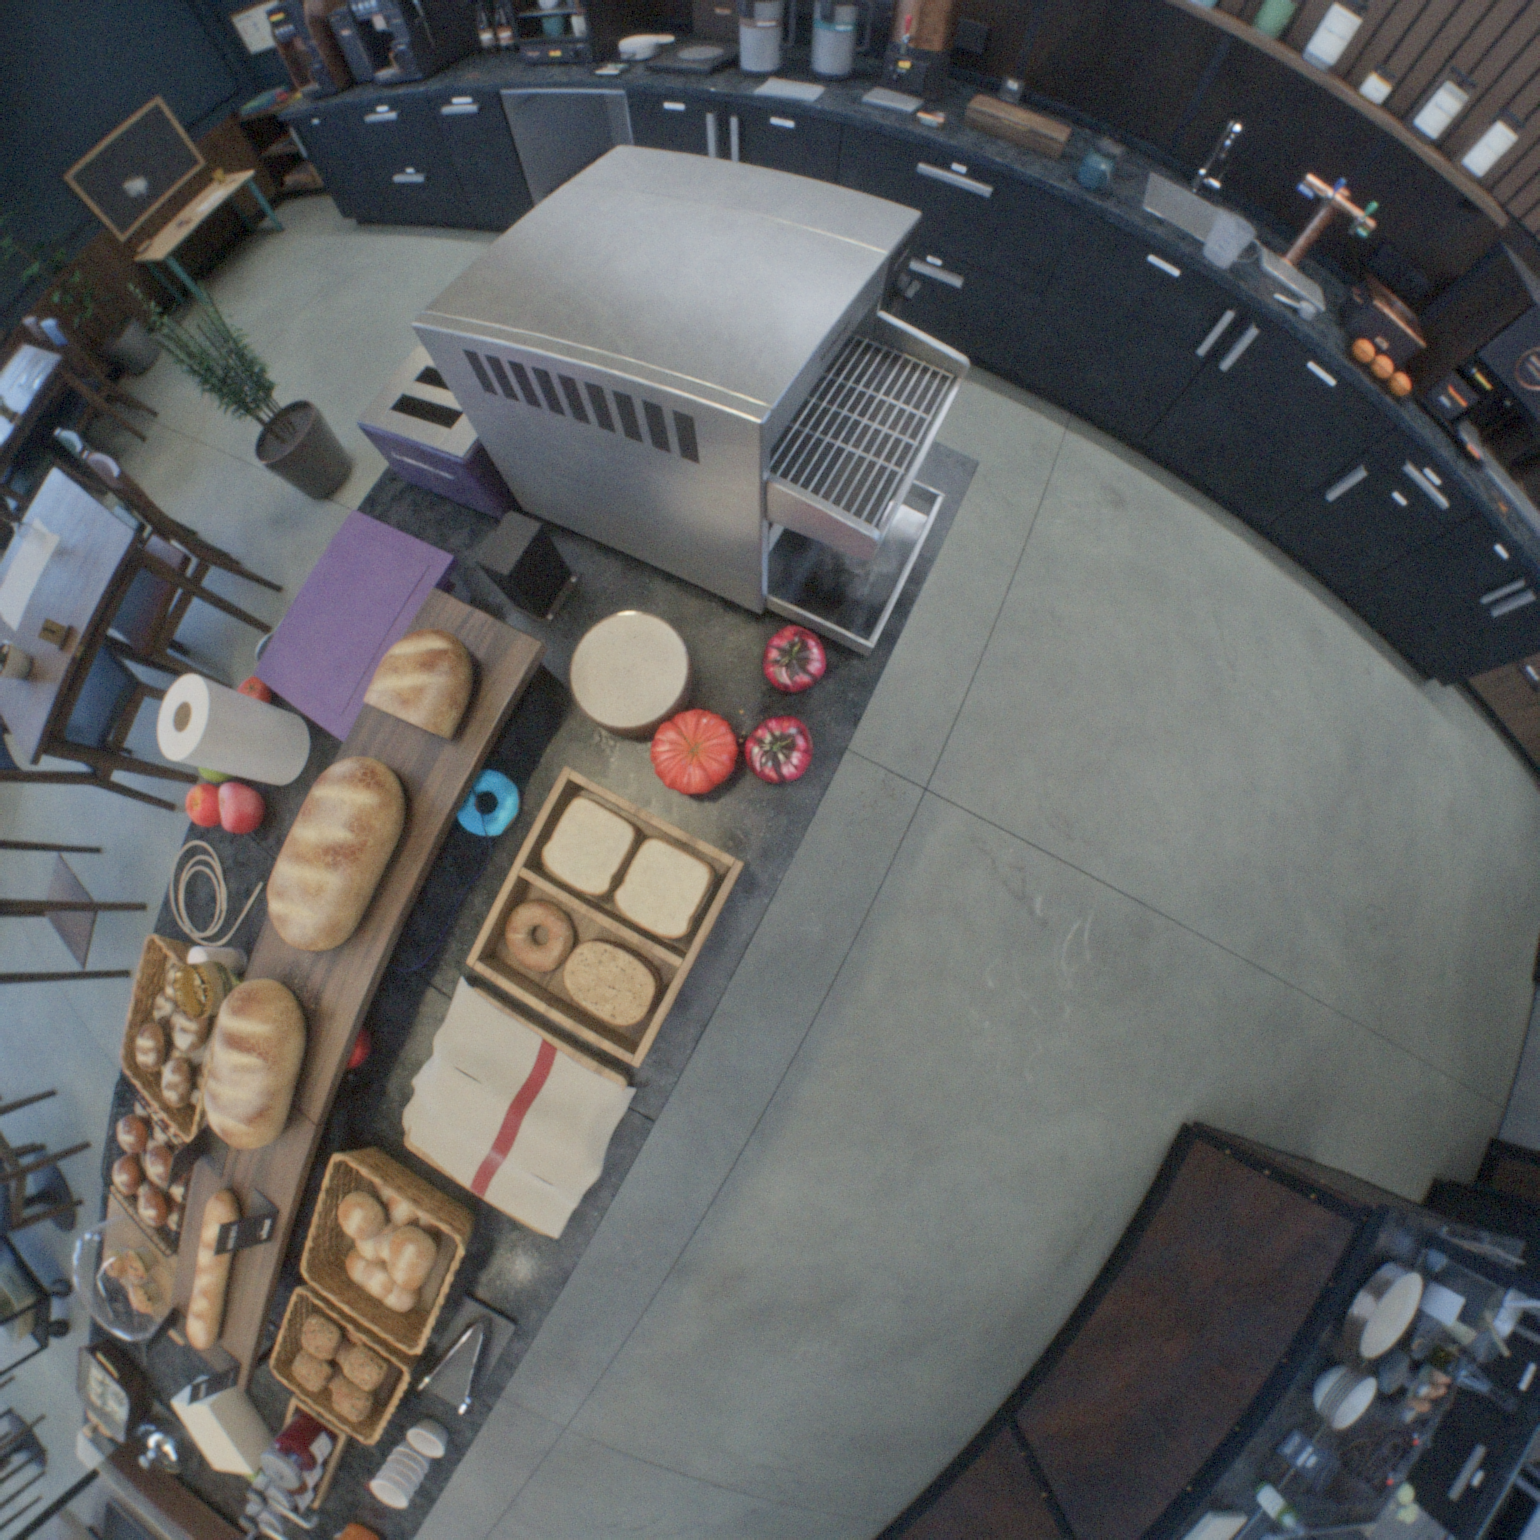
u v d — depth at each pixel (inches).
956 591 73.24
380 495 36.32
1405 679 72.86
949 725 70.01
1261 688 71.69
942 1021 63.73
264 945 24.94
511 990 28.12
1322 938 64.91
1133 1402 36.05
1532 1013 59.63
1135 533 75.70
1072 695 70.92
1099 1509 28.01
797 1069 62.69
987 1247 58.11
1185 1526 20.37
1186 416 65.15
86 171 47.04
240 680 70.54
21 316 53.23
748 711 33.51
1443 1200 49.96
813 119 50.00
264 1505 13.91
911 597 34.90
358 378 80.96
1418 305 40.61
